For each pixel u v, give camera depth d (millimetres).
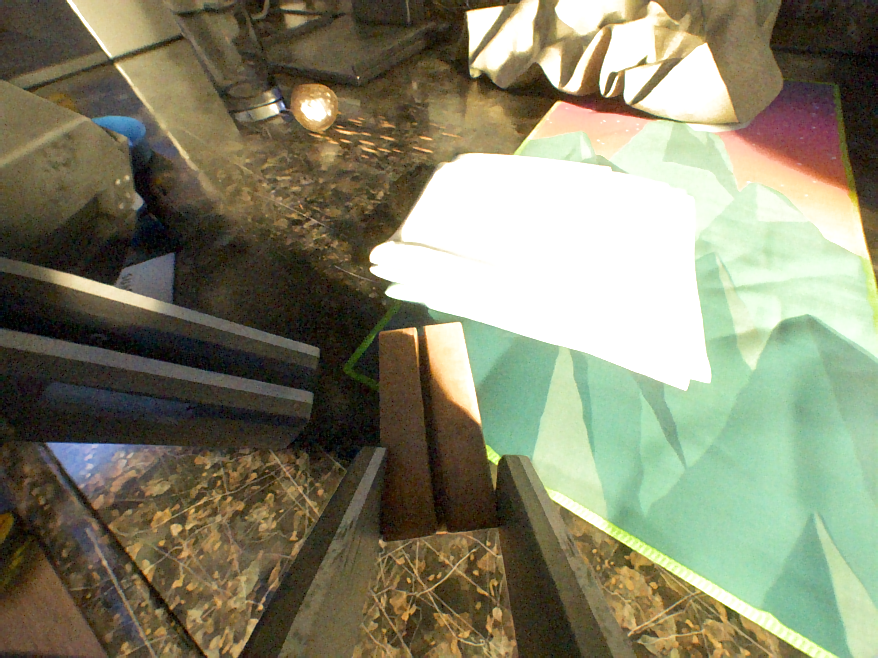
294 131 265
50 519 112
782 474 98
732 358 120
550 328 120
